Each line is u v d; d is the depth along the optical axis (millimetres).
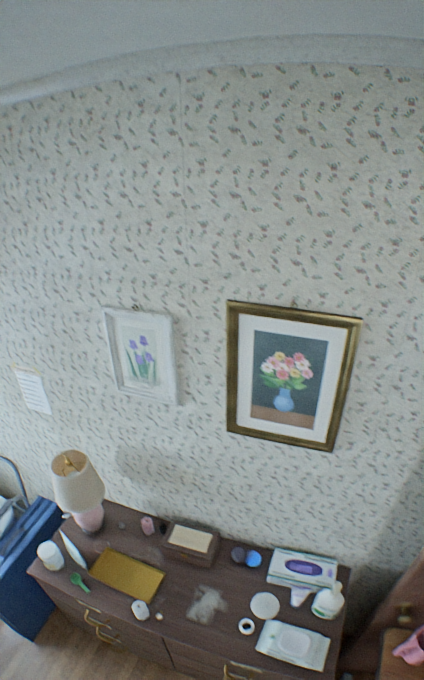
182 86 681
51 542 1294
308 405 968
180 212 833
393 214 673
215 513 1375
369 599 1366
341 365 874
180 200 818
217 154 736
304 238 766
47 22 407
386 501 1051
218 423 1124
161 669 1551
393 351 816
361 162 646
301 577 1200
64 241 986
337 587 1007
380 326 799
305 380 933
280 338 899
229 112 681
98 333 1113
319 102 615
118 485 1518
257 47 579
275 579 1223
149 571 1303
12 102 809
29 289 1128
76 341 1165
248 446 1129
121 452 1382
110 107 751
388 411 898
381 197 665
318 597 1077
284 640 1020
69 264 1021
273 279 838
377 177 649
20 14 359
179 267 907
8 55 522
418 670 897
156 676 1518
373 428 939
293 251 789
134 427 1275
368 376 871
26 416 1517
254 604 1176
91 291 1041
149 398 1148
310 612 1136
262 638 1054
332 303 815
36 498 1817
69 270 1032
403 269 719
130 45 585
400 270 722
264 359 945
